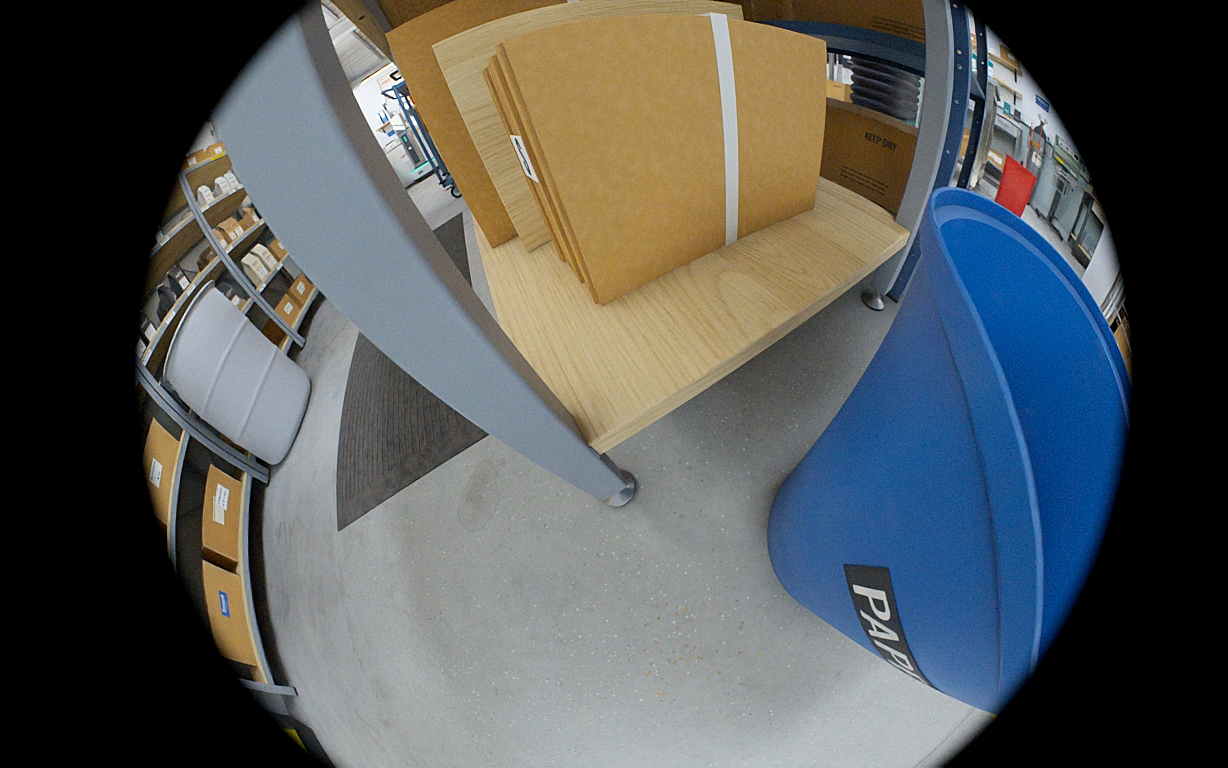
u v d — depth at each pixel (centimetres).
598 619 30.8
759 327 26.9
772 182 30.1
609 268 29.1
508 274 41.0
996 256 8.9
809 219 35.9
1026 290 7.8
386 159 6.6
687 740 18.0
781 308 27.6
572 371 28.2
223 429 32.1
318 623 27.2
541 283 37.5
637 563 34.5
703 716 20.3
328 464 54.6
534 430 17.8
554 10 16.5
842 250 31.1
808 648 22.9
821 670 20.3
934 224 5.7
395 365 66.8
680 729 19.4
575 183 20.9
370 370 69.4
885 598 7.0
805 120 24.2
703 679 23.8
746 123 22.5
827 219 35.4
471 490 44.4
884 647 6.7
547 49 11.5
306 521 44.9
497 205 42.4
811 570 16.3
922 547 5.5
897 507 7.4
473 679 25.5
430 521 42.1
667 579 32.7
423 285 8.5
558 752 17.6
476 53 17.6
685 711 21.2
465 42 15.6
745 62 16.6
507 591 34.3
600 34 11.7
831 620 14.1
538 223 40.6
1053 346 6.3
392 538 40.8
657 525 37.0
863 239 31.8
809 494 18.9
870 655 18.9
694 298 30.5
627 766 15.7
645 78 16.0
